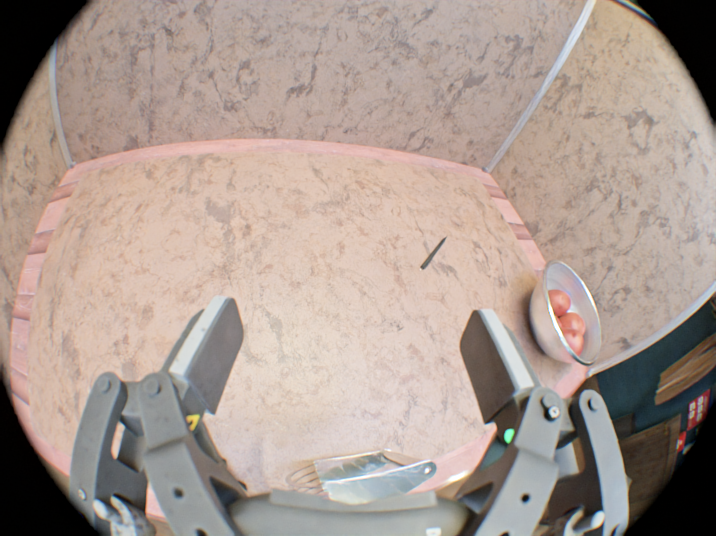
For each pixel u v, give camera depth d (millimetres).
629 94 273
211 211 447
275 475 246
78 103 233
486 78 558
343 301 428
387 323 429
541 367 465
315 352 367
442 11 375
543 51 445
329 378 351
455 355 428
